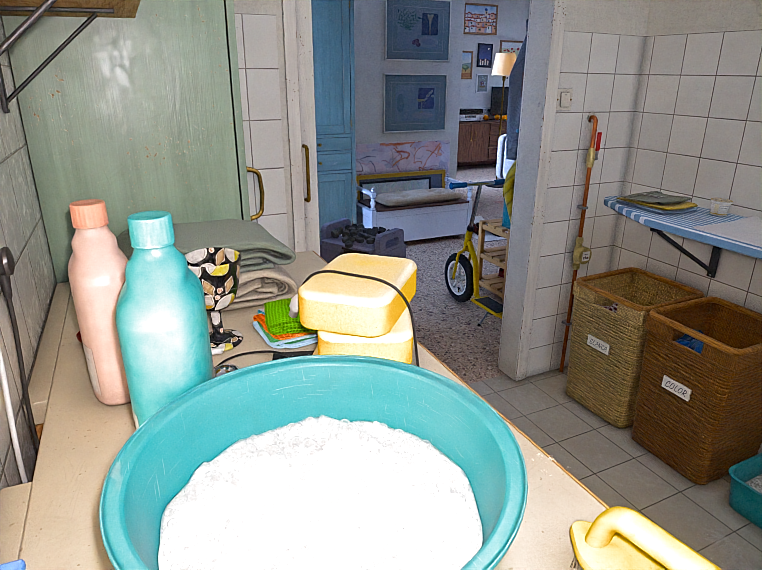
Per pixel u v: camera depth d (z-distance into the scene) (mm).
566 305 2510
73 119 1104
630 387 2091
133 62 1116
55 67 1061
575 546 478
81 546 514
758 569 1532
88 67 1085
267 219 1775
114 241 713
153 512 453
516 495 407
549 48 2009
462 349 2818
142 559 374
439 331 3017
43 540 519
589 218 2389
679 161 2140
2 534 525
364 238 2800
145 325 508
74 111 1100
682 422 1869
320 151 4108
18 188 944
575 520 550
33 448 764
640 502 1792
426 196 4483
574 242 2398
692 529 1679
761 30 1781
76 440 667
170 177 1222
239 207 1311
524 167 2243
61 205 1146
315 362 598
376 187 4731
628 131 2319
